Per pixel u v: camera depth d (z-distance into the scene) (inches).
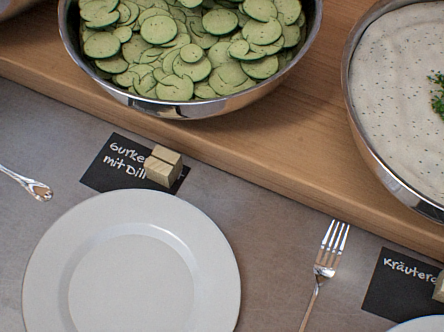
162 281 23.18
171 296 22.89
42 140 26.65
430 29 22.41
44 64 26.34
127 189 24.54
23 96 27.88
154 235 24.08
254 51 22.62
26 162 26.10
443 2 23.33
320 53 26.52
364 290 23.18
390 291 23.09
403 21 22.80
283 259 23.87
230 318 21.95
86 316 22.46
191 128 24.59
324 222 24.64
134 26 23.67
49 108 27.51
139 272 23.36
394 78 21.01
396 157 19.68
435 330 21.64
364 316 22.63
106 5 23.93
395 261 23.71
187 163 26.03
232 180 25.62
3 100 27.79
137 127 26.06
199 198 25.21
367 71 21.39
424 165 19.65
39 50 26.76
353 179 23.41
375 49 21.93
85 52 22.68
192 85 22.14
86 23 23.37
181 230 23.89
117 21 23.26
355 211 23.36
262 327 22.51
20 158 26.20
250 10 23.05
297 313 22.77
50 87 26.75
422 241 22.87
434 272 23.44
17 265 23.71
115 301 22.77
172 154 24.85
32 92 27.99
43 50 26.75
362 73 21.33
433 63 21.37
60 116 27.29
